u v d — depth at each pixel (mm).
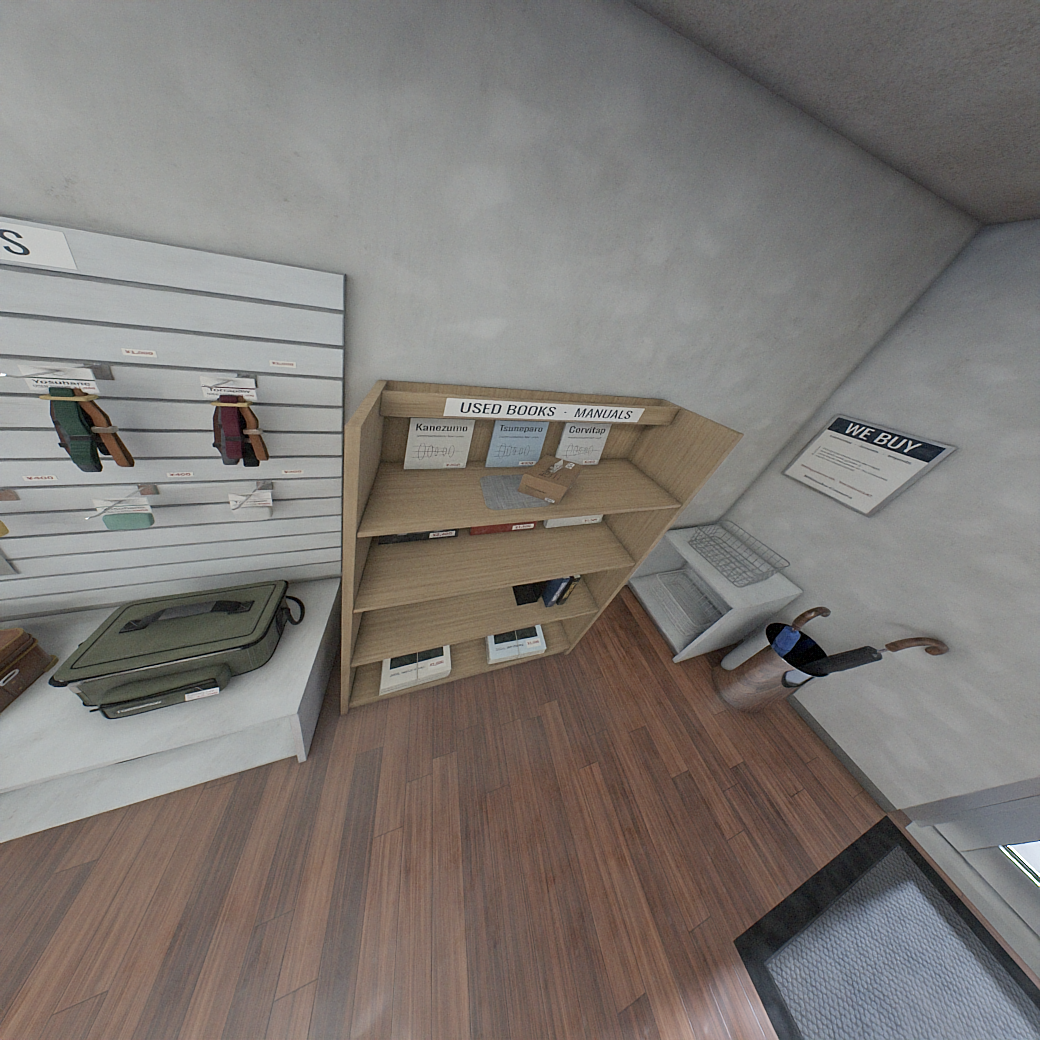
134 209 455
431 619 991
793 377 1123
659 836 863
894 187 794
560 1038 601
